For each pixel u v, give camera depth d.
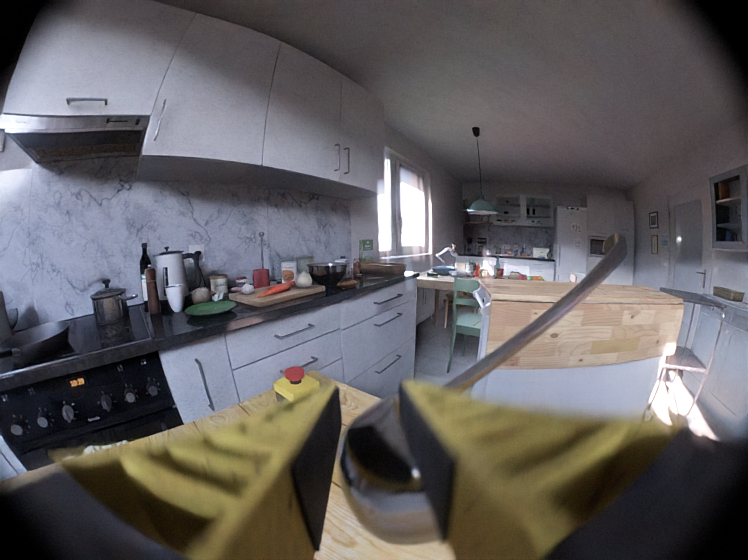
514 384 0.967
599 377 0.817
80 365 0.250
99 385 0.300
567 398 0.886
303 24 0.824
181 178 0.877
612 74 0.617
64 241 0.404
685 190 0.923
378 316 1.377
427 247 3.615
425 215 3.555
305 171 1.163
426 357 2.375
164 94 0.487
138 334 0.462
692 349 0.718
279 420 0.052
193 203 0.983
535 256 4.095
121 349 0.370
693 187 0.761
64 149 0.264
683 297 0.615
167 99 0.508
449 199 4.253
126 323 0.525
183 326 0.580
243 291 0.927
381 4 0.697
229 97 0.732
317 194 1.688
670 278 1.490
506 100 1.592
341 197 1.878
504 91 1.456
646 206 2.076
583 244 3.243
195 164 0.760
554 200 3.934
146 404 0.422
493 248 4.838
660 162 1.248
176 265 0.788
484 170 3.900
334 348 1.090
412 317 1.761
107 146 0.453
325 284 1.247
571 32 0.491
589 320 0.784
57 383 0.179
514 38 0.778
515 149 2.708
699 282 0.842
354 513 0.055
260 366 0.771
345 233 1.983
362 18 0.822
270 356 0.808
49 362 0.170
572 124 1.600
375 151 1.648
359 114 1.454
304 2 0.629
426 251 3.633
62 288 0.409
